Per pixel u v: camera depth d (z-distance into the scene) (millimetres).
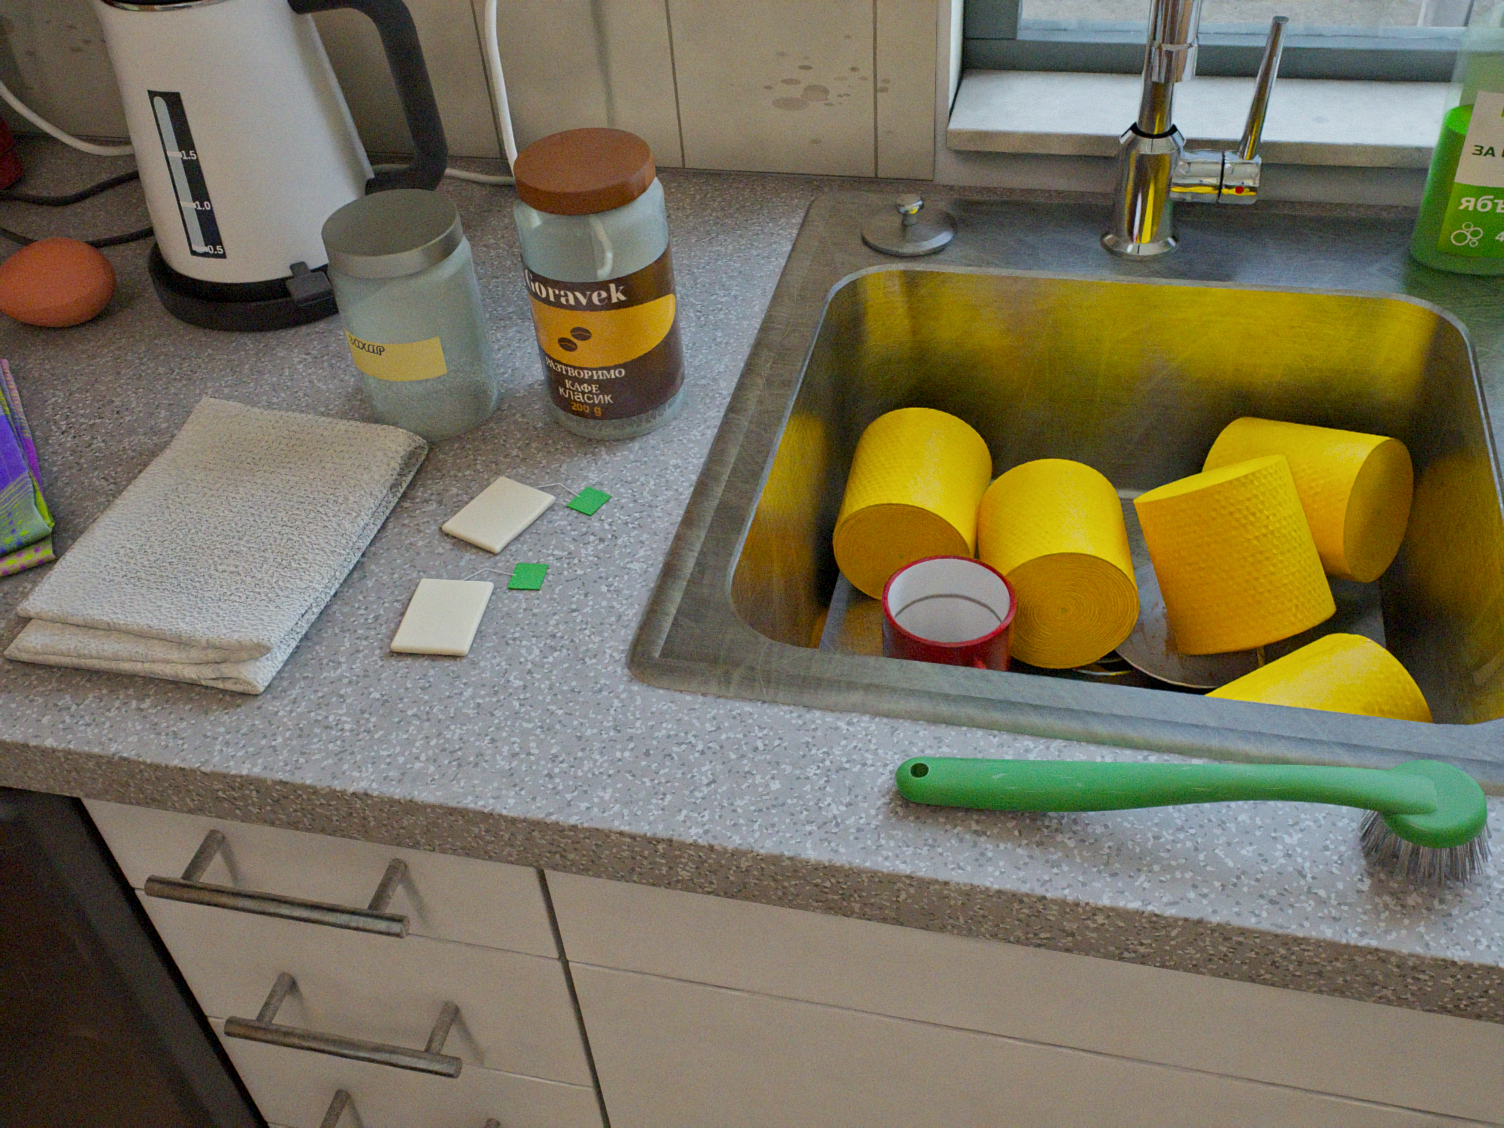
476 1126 1015
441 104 1158
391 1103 1022
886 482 975
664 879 693
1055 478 955
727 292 1013
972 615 932
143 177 988
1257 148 957
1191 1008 732
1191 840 651
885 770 691
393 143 1192
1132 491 1086
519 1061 937
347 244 835
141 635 767
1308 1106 765
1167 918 625
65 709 757
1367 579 955
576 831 683
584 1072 926
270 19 926
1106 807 647
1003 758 692
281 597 780
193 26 904
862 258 1029
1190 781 636
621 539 827
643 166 806
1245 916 621
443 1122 1023
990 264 1012
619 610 784
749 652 751
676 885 694
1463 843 607
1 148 1173
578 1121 974
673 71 1094
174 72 918
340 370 973
